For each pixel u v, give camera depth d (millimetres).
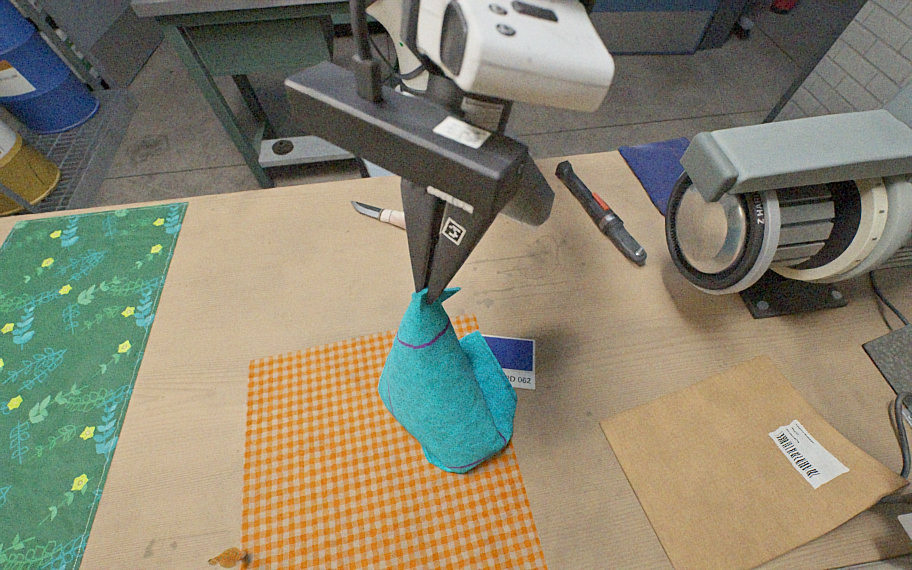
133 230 730
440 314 364
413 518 486
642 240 707
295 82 186
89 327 627
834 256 470
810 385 568
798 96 1960
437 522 484
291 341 612
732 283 467
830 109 1817
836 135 392
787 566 458
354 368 587
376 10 683
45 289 665
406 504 494
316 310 640
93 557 469
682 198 531
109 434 542
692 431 531
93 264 691
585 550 468
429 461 511
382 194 772
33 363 596
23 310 644
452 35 160
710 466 508
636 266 678
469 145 167
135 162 2137
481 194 167
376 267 682
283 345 608
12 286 668
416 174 180
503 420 527
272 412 555
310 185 787
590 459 520
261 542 475
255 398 565
